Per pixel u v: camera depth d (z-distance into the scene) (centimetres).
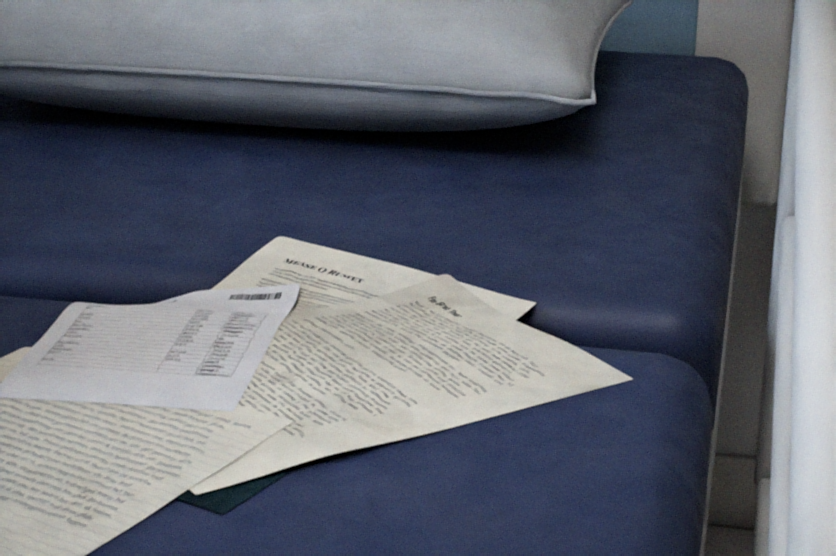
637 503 95.8
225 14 153.8
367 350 113.7
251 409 105.4
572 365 112.4
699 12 193.5
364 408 105.6
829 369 52.1
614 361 113.2
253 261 129.2
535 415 105.7
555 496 96.3
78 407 105.6
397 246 132.5
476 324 119.6
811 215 65.9
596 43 164.4
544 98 147.5
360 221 137.6
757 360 225.4
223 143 156.4
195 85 154.7
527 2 156.0
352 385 108.7
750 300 222.8
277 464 98.9
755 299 222.6
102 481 97.1
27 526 92.5
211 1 154.9
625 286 125.4
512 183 146.7
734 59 194.5
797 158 75.3
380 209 140.3
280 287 124.5
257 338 115.3
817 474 47.0
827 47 88.9
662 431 104.4
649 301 123.4
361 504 95.3
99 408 105.5
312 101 153.4
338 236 134.4
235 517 93.8
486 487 97.2
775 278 124.0
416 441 102.3
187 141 156.9
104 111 161.3
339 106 153.1
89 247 131.7
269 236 134.2
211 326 117.1
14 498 95.3
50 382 108.7
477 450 101.3
